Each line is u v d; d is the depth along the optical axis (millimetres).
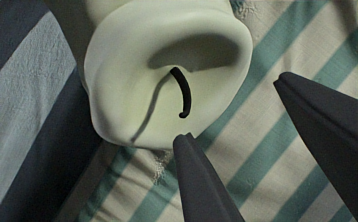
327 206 334
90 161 336
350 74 302
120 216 325
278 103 303
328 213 336
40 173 373
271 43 291
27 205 383
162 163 314
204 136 307
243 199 319
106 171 326
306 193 325
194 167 109
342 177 110
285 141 310
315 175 323
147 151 314
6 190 372
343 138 98
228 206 98
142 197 320
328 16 288
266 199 322
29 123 351
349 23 291
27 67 331
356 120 99
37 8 314
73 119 358
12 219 386
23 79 334
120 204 324
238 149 310
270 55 292
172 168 314
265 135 308
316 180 324
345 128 99
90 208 330
